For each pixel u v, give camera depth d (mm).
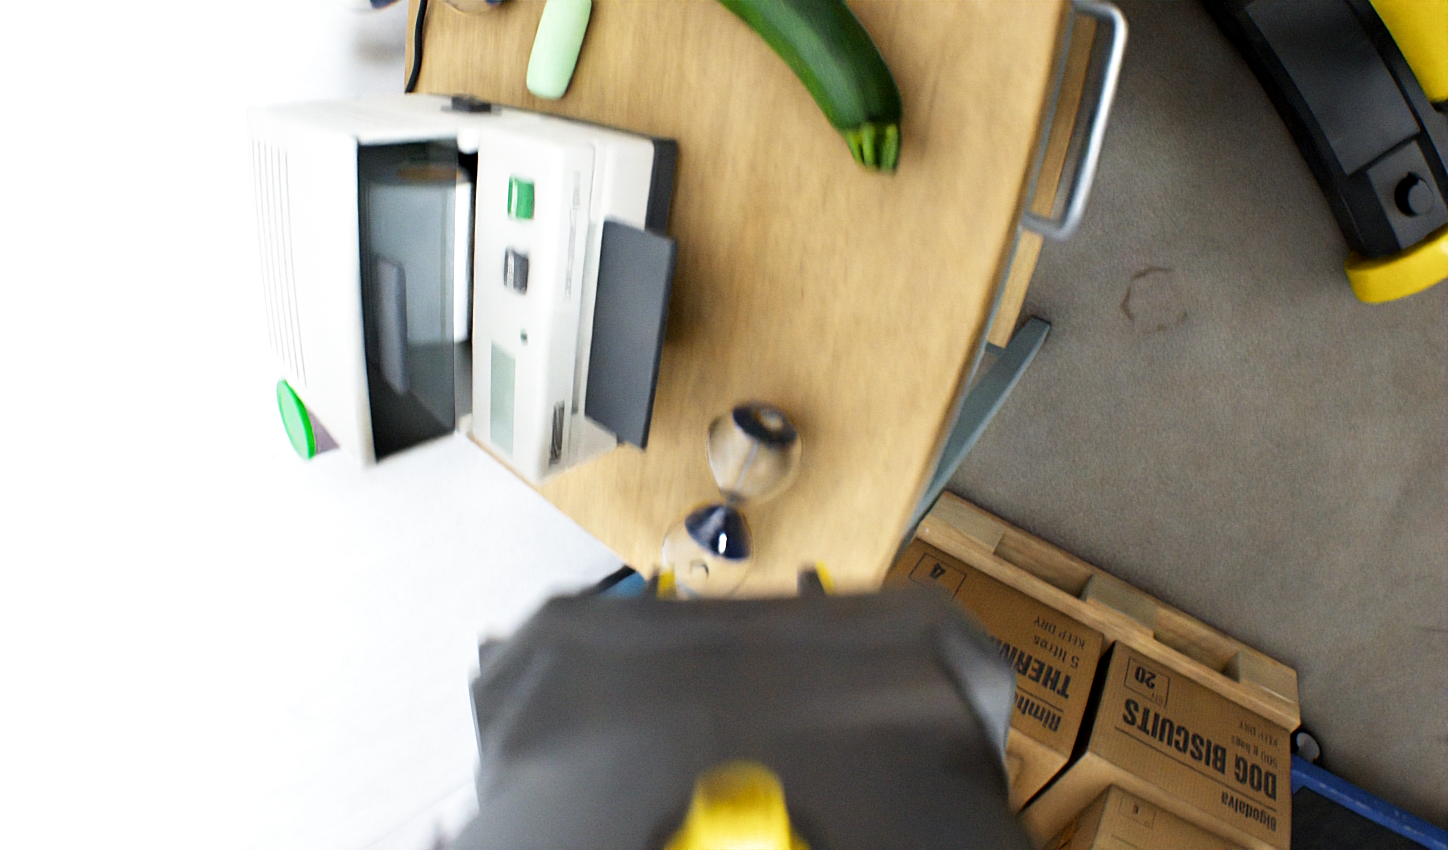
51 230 351
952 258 255
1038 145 231
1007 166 228
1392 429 567
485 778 88
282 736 700
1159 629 879
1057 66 216
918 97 245
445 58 459
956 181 244
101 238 383
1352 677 623
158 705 542
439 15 452
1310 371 659
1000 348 872
